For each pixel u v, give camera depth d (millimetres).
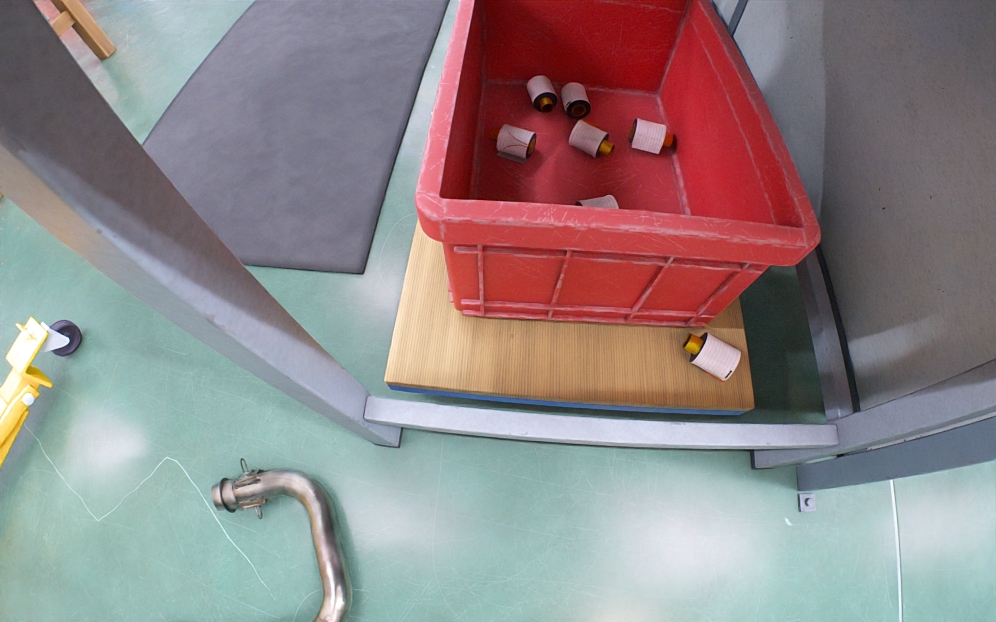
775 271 714
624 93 683
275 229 746
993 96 258
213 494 499
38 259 732
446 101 378
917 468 337
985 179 280
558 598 490
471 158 581
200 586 478
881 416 334
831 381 425
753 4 724
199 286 166
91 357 630
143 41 1148
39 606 425
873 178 447
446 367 481
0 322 657
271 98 927
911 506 510
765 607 467
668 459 571
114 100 989
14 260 732
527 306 469
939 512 499
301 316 672
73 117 93
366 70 965
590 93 680
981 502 495
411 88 926
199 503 532
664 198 576
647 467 567
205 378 621
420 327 503
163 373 622
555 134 631
